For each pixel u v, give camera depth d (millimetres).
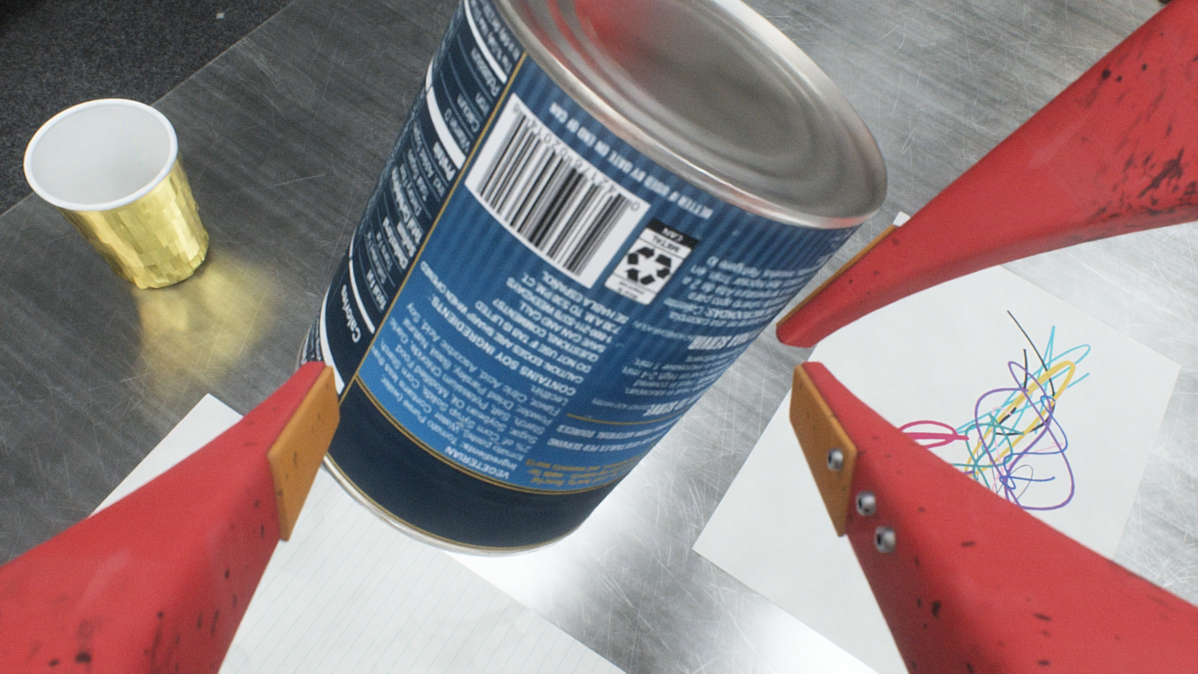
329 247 573
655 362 161
